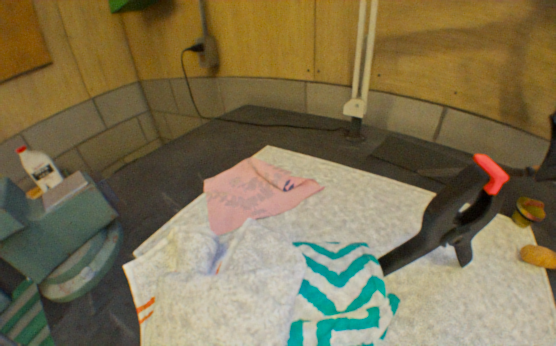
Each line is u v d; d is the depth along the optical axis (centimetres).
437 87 42.6
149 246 23.0
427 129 49.9
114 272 19.7
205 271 16.2
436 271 21.9
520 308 17.1
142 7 57.0
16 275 11.0
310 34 47.4
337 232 26.5
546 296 17.5
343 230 26.8
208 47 57.9
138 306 16.8
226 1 48.8
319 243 22.4
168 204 29.9
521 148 39.9
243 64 61.3
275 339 12.1
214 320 11.6
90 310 15.4
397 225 27.5
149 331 13.3
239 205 29.5
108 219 21.6
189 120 93.5
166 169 37.7
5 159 41.4
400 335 16.7
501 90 35.7
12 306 29.9
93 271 18.0
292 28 48.0
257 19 49.7
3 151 39.9
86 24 55.3
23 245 11.5
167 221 27.1
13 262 10.4
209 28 57.0
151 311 16.7
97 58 67.5
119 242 22.6
